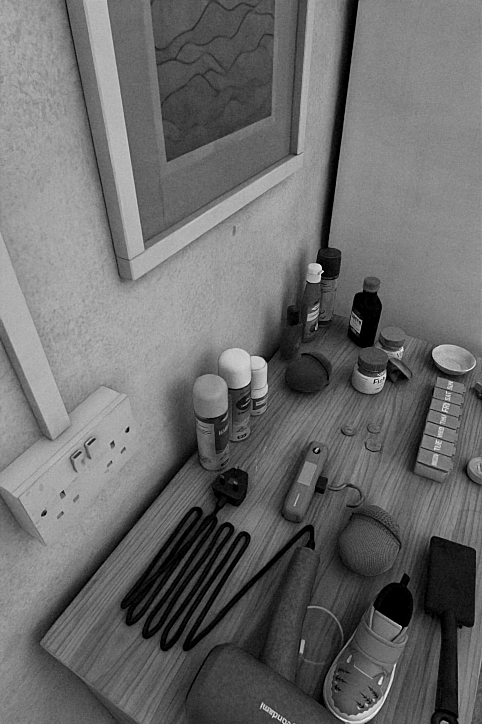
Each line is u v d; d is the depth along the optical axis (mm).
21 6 298
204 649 512
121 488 613
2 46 296
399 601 517
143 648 513
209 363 722
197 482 682
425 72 719
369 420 775
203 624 532
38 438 446
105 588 564
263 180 635
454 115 733
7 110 314
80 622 534
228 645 454
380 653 446
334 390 831
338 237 962
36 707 604
